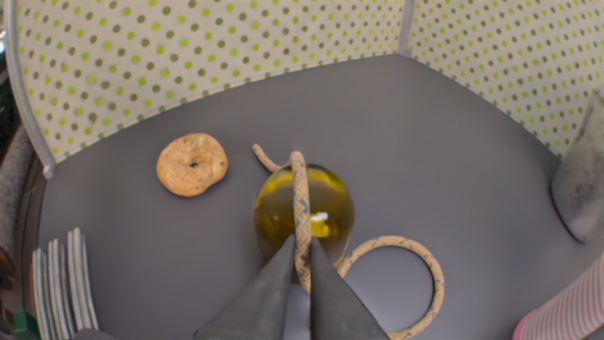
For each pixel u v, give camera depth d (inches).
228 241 9.65
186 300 7.75
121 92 13.78
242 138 14.25
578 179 8.03
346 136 14.50
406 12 22.74
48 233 8.58
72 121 12.23
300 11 17.61
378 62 23.50
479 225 10.05
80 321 5.42
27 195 48.86
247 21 16.03
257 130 14.79
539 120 15.22
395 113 16.54
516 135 15.85
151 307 7.32
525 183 11.98
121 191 11.20
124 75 13.25
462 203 11.04
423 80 21.16
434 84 20.77
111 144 14.02
